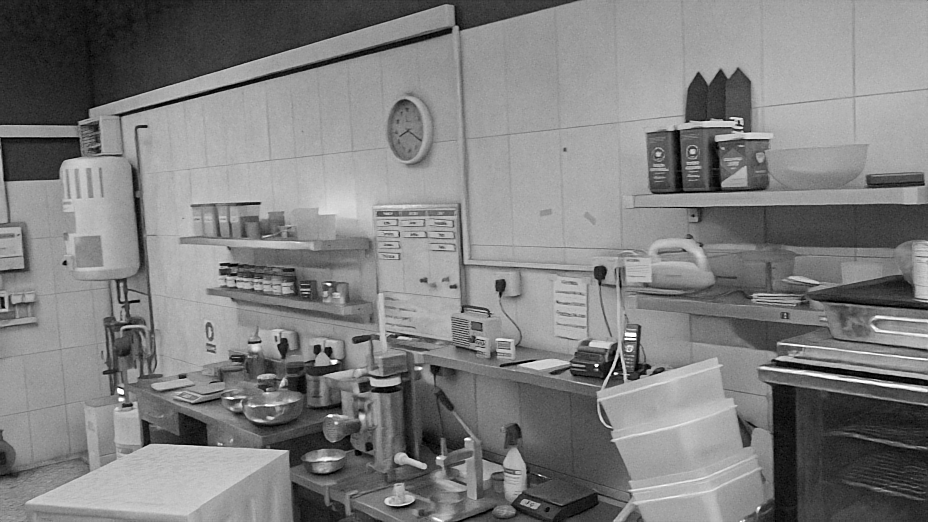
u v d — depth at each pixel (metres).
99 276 5.622
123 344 5.268
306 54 4.022
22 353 6.091
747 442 2.232
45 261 6.165
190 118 5.128
